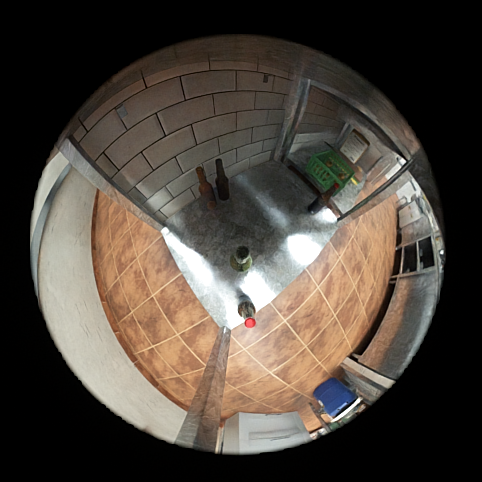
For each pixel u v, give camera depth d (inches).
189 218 22.06
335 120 19.64
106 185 7.01
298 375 19.41
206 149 16.09
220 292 18.73
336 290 26.78
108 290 25.57
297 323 24.95
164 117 7.22
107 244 30.14
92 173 4.37
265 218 22.06
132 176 11.01
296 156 28.60
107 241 30.47
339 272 28.15
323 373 18.11
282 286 18.94
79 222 20.56
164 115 6.96
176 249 20.51
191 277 19.29
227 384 19.33
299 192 23.91
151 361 19.92
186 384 18.27
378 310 22.48
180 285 27.56
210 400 3.00
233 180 24.44
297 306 26.19
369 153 22.67
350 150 27.65
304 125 19.92
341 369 16.95
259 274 19.50
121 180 9.95
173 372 19.58
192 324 24.99
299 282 27.81
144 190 14.53
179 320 25.11
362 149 21.53
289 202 23.10
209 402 2.78
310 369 19.71
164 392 14.07
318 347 22.16
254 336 24.37
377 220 33.88
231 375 20.59
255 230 21.44
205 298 18.43
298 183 24.65
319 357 20.90
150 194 16.07
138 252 29.58
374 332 19.46
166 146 11.26
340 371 16.63
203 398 3.07
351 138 22.59
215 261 20.03
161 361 20.52
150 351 21.22
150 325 24.00
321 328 23.98
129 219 32.65
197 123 10.84
